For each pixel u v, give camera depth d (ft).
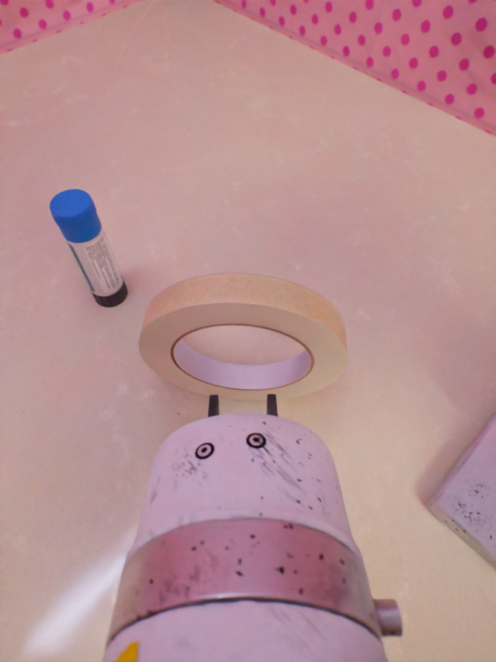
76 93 1.577
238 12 1.928
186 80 1.629
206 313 0.646
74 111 1.516
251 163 1.370
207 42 1.786
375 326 1.045
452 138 1.448
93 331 1.032
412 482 0.850
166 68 1.674
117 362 0.988
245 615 0.305
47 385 0.956
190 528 0.371
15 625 0.722
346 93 1.589
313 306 0.655
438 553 0.784
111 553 0.780
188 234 1.204
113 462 0.867
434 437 0.899
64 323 1.043
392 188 1.312
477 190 1.310
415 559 0.778
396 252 1.173
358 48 1.619
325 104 1.550
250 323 0.662
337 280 1.120
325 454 0.528
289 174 1.343
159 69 1.670
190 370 0.843
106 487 0.841
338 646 0.306
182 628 0.305
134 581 0.367
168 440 0.544
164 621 0.315
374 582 0.759
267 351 1.006
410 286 1.111
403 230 1.218
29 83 1.610
